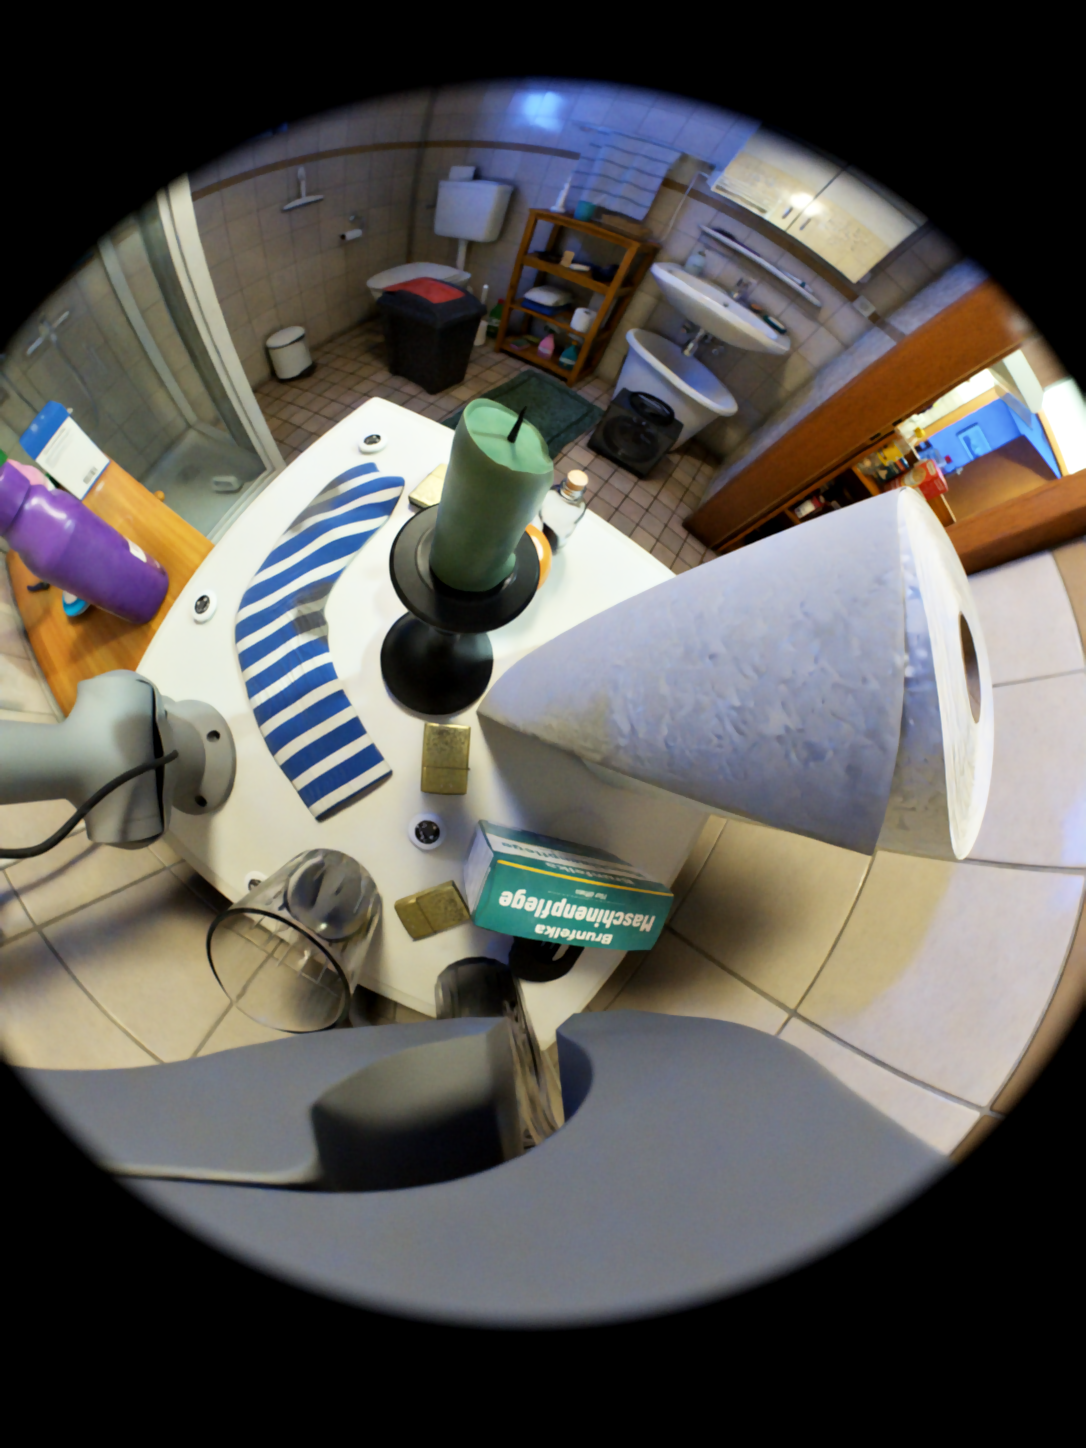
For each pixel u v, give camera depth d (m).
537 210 0.471
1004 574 0.124
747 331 0.635
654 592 0.171
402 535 0.124
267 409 1.063
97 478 0.240
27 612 0.194
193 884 0.263
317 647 0.275
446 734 0.286
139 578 0.230
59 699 0.223
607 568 0.347
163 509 0.286
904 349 0.239
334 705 0.271
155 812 0.156
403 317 0.838
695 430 1.250
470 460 0.066
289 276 0.589
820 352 0.685
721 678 0.110
